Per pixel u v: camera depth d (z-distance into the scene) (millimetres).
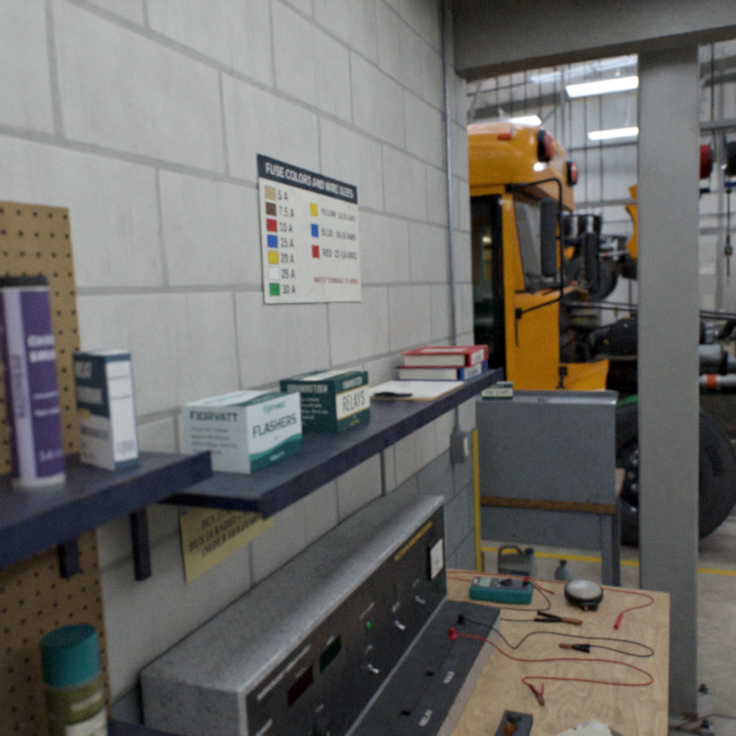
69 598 986
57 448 804
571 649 1841
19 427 782
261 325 1486
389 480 2153
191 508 1270
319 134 1731
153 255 1178
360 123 1951
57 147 996
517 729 1485
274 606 1323
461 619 1841
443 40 2607
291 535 1602
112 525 1092
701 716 3002
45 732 948
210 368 1322
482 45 2728
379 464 2080
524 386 5112
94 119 1058
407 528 1722
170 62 1217
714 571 4520
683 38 2525
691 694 2966
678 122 2747
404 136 2277
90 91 1050
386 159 2128
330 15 1782
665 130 2767
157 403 1186
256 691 1083
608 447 2990
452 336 2720
